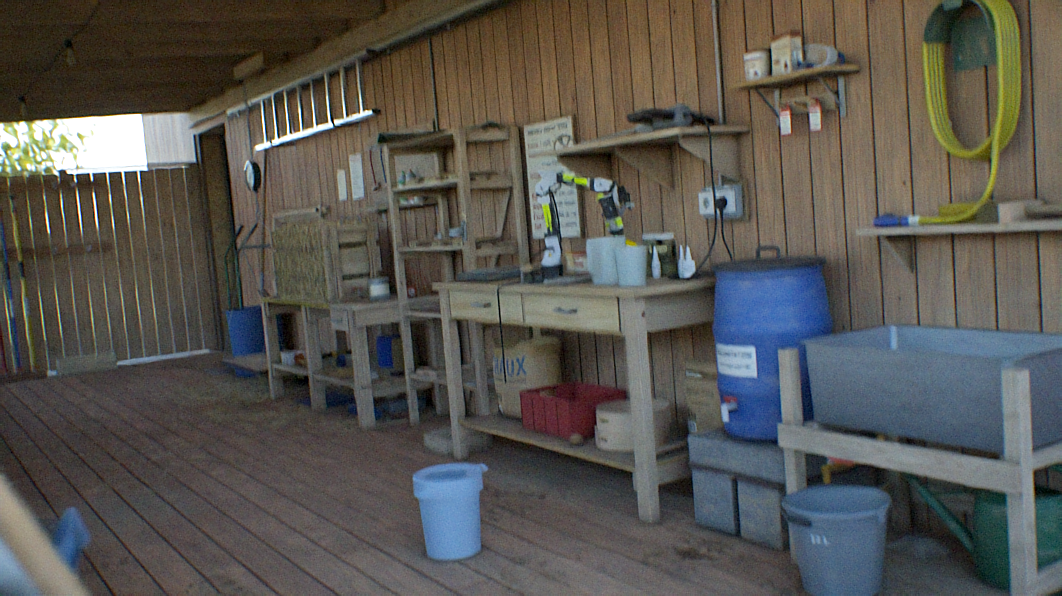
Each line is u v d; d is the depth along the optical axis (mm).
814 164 3718
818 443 3092
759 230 3987
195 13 5918
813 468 3442
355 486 4721
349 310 5927
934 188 3311
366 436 5808
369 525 4084
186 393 7971
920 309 3409
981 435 2713
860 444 2956
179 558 3865
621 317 3800
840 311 3696
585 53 4797
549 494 4314
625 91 4581
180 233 10543
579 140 4922
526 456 5016
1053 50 2931
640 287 3770
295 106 8054
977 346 3145
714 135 3965
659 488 4267
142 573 3727
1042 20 2948
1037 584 2613
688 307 3946
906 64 3356
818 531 2929
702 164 4217
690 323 3953
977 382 2698
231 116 9378
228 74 8410
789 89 3776
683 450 4037
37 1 5490
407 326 5964
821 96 3626
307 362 6630
